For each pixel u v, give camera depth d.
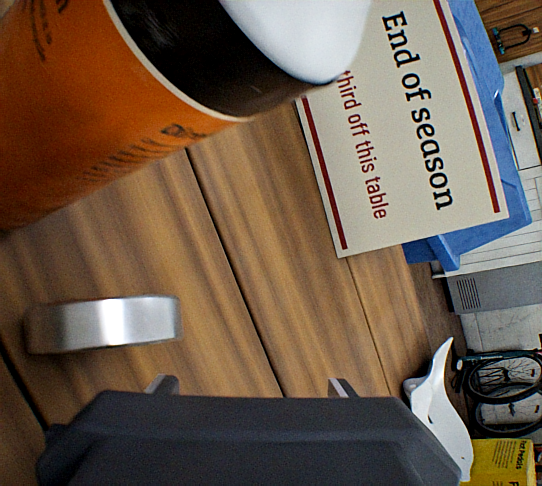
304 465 0.099
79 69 0.087
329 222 0.400
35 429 0.166
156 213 0.244
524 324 3.245
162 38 0.077
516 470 0.443
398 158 0.374
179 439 0.108
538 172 2.431
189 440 0.108
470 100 0.350
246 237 0.304
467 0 0.811
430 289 2.953
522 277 2.853
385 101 0.370
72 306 0.141
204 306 0.261
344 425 0.115
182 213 0.260
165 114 0.095
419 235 0.379
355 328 0.408
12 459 0.154
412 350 0.517
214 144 0.294
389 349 0.463
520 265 2.835
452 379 3.000
